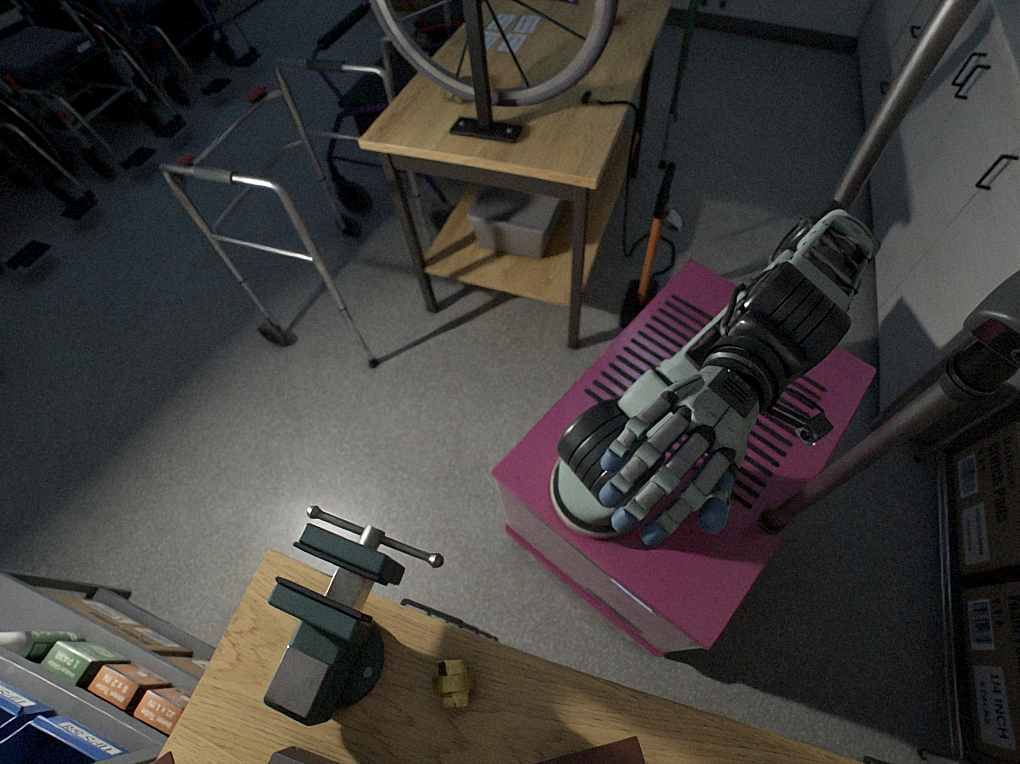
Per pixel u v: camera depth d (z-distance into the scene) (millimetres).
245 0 3641
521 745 562
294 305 2077
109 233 2394
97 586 1377
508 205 1723
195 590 1504
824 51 3000
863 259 552
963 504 1368
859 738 1235
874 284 2015
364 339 1972
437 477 1679
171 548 1574
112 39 2591
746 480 998
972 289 1255
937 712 1254
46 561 1559
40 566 1551
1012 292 337
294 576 672
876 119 702
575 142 1280
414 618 642
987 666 1131
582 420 796
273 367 1925
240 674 608
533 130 1313
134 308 2121
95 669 920
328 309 2057
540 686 595
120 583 1517
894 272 1751
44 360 1997
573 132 1302
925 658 1320
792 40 3040
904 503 1551
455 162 1293
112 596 1367
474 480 1669
